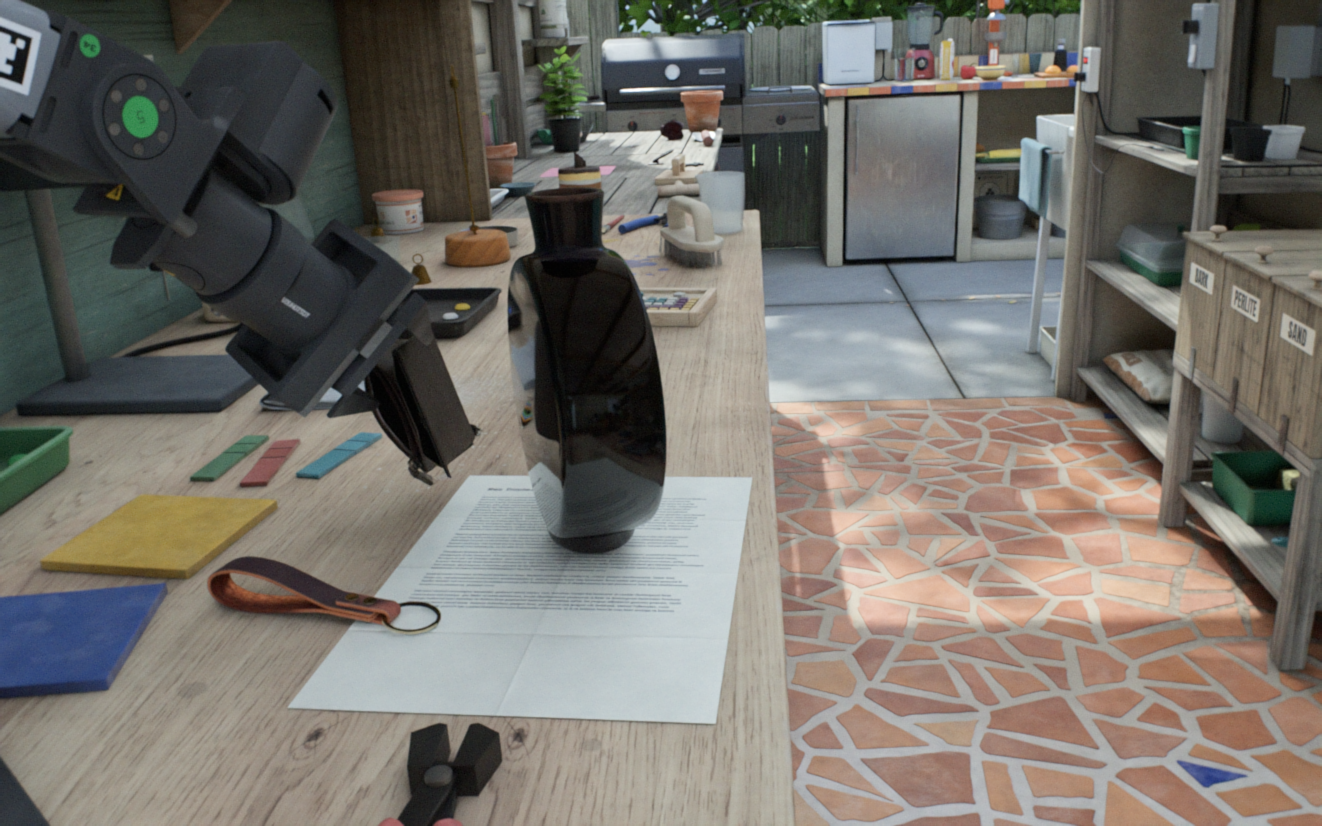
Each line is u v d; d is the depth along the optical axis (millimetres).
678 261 1553
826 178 5710
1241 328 2230
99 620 619
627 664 563
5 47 434
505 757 497
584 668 562
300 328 595
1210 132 2481
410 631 598
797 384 3911
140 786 487
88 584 678
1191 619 2291
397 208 1857
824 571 2565
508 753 500
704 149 3180
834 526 2789
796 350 4323
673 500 757
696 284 1407
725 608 613
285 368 627
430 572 672
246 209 555
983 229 5823
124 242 539
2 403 1014
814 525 2800
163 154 496
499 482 803
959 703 2050
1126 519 2754
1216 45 2417
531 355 635
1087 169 3403
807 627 2328
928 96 5444
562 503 620
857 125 5468
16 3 440
